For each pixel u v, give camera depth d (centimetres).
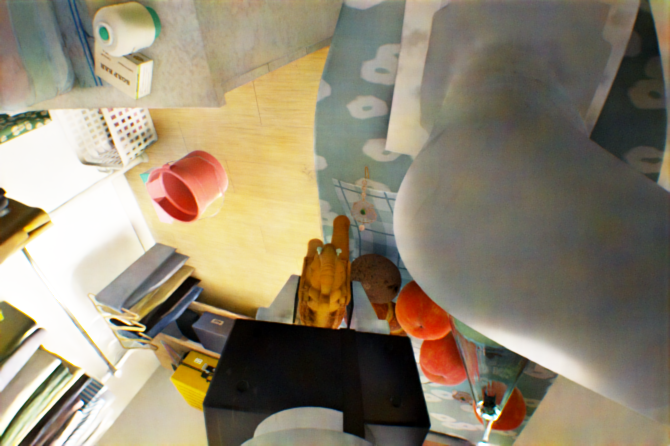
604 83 27.6
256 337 20.2
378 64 35.3
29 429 120.7
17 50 48.3
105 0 48.5
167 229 223.9
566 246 9.0
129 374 233.9
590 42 20.9
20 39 48.1
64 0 51.0
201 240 216.7
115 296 181.1
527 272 9.3
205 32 47.3
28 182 156.2
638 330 9.0
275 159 158.5
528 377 54.1
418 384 18.6
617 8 24.0
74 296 188.8
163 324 205.5
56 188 170.6
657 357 9.1
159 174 164.0
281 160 157.6
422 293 45.2
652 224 8.9
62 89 63.8
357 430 14.7
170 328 267.9
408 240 11.4
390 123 37.3
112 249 209.6
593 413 46.4
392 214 45.4
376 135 39.9
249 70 61.2
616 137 30.6
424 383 64.8
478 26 23.0
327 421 15.0
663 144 29.2
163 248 212.7
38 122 113.5
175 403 234.4
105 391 167.0
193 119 162.4
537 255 9.2
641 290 8.7
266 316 22.4
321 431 13.7
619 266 8.8
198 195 156.6
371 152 41.4
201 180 160.0
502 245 9.4
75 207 182.6
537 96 12.8
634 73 27.0
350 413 15.4
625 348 9.3
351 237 50.5
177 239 226.2
